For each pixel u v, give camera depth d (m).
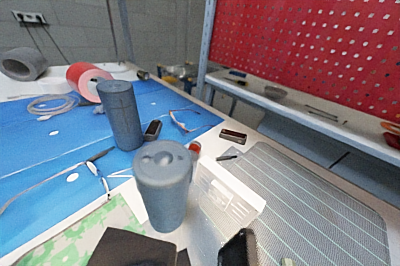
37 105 0.497
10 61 0.604
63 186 0.294
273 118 0.875
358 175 0.699
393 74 0.471
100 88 0.277
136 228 0.255
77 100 0.555
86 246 0.228
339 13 0.496
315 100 0.936
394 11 0.424
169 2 2.052
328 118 0.732
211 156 0.419
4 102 0.486
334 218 0.315
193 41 2.728
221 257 0.238
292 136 0.841
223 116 0.613
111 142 0.407
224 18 0.770
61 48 1.501
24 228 0.234
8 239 0.221
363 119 0.791
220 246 0.251
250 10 0.673
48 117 0.447
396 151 0.575
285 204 0.326
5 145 0.353
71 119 0.462
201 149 0.437
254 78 1.167
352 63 0.522
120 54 1.933
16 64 0.636
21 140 0.371
